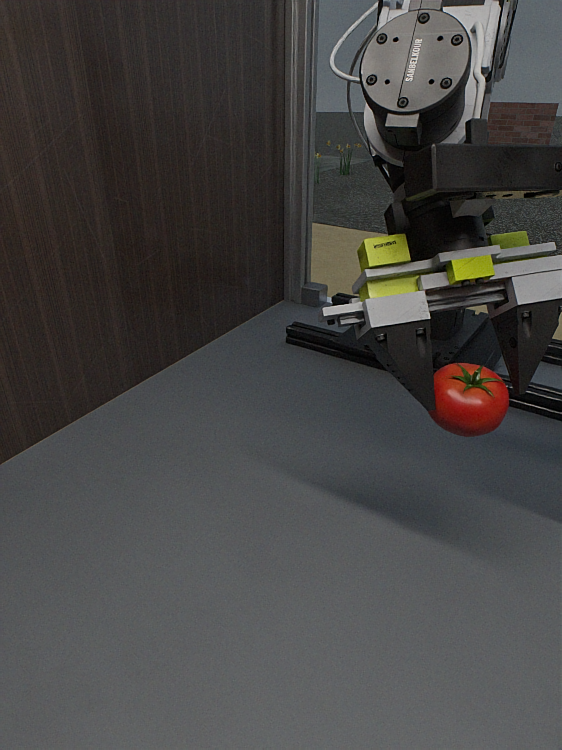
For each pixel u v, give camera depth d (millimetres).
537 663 387
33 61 500
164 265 725
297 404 698
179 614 423
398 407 691
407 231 370
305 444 621
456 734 345
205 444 621
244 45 741
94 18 541
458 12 332
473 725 350
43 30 500
